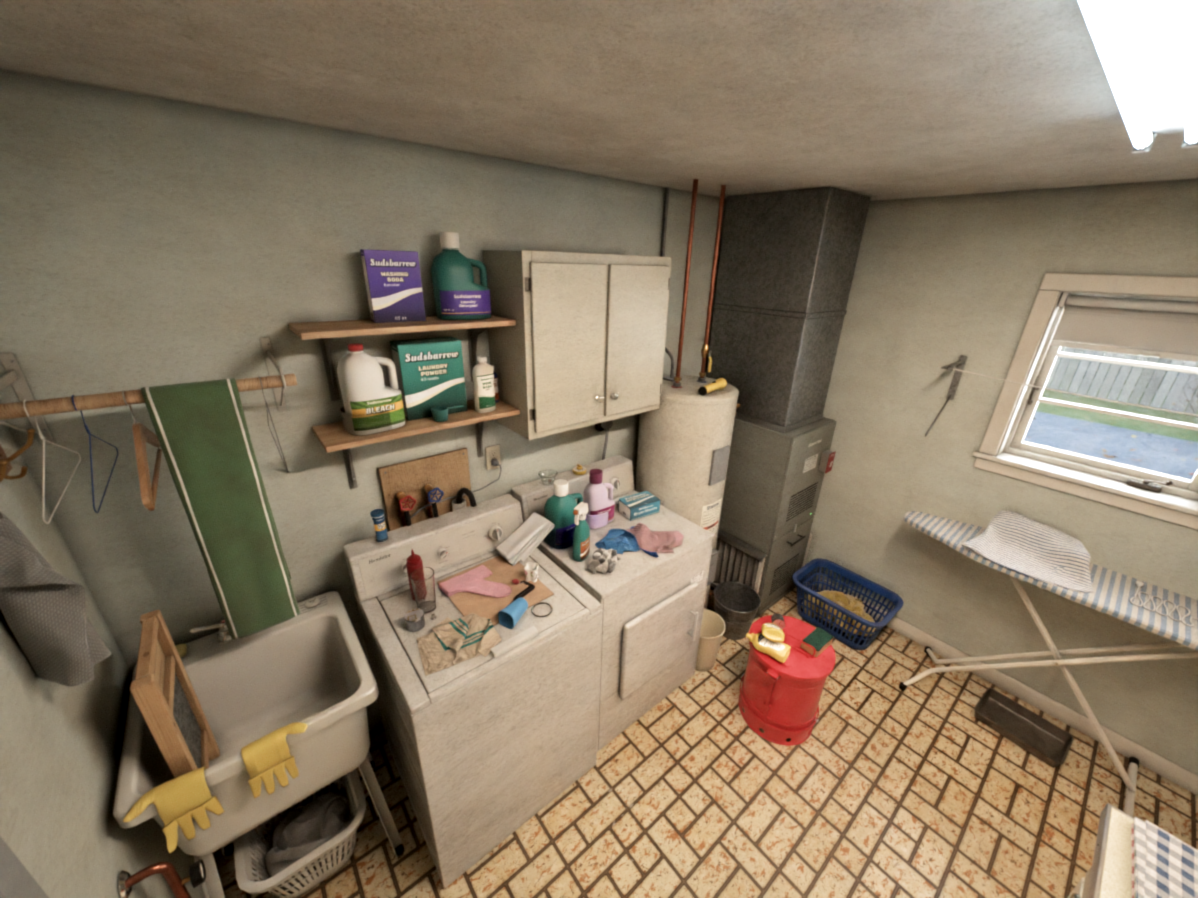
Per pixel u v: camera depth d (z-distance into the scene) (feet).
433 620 5.190
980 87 2.989
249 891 4.655
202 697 4.896
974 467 7.762
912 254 7.768
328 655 5.648
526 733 5.357
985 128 3.827
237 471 4.062
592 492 6.862
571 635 5.328
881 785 6.555
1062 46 2.421
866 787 6.523
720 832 5.949
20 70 3.255
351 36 2.576
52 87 3.415
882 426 8.738
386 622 5.135
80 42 2.770
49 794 2.967
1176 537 6.194
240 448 4.027
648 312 6.587
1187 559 6.162
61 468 4.054
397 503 6.087
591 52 2.675
